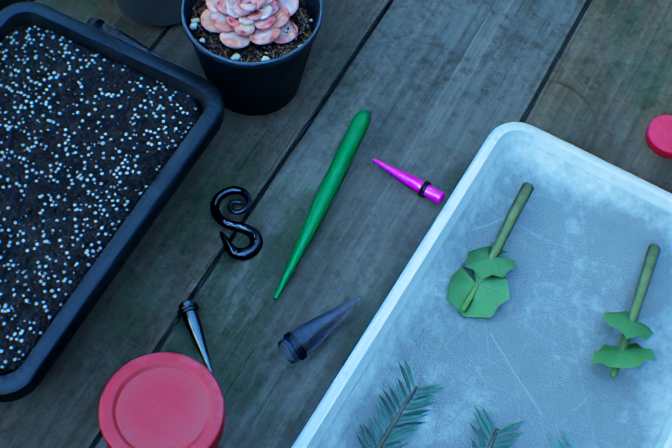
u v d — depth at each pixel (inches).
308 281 30.15
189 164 29.30
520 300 30.00
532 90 33.26
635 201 30.89
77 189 28.89
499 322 29.69
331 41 33.85
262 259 30.41
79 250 28.05
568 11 34.69
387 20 34.28
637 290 29.72
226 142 32.08
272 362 29.05
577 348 29.41
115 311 29.57
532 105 33.01
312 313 29.72
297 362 29.07
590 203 31.34
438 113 32.77
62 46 30.92
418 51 33.78
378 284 30.17
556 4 34.80
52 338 26.67
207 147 31.99
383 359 28.75
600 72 33.65
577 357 29.29
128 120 29.89
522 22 34.42
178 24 33.97
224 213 31.02
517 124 31.48
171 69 30.37
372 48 33.77
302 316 29.67
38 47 30.87
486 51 33.86
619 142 32.51
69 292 27.54
